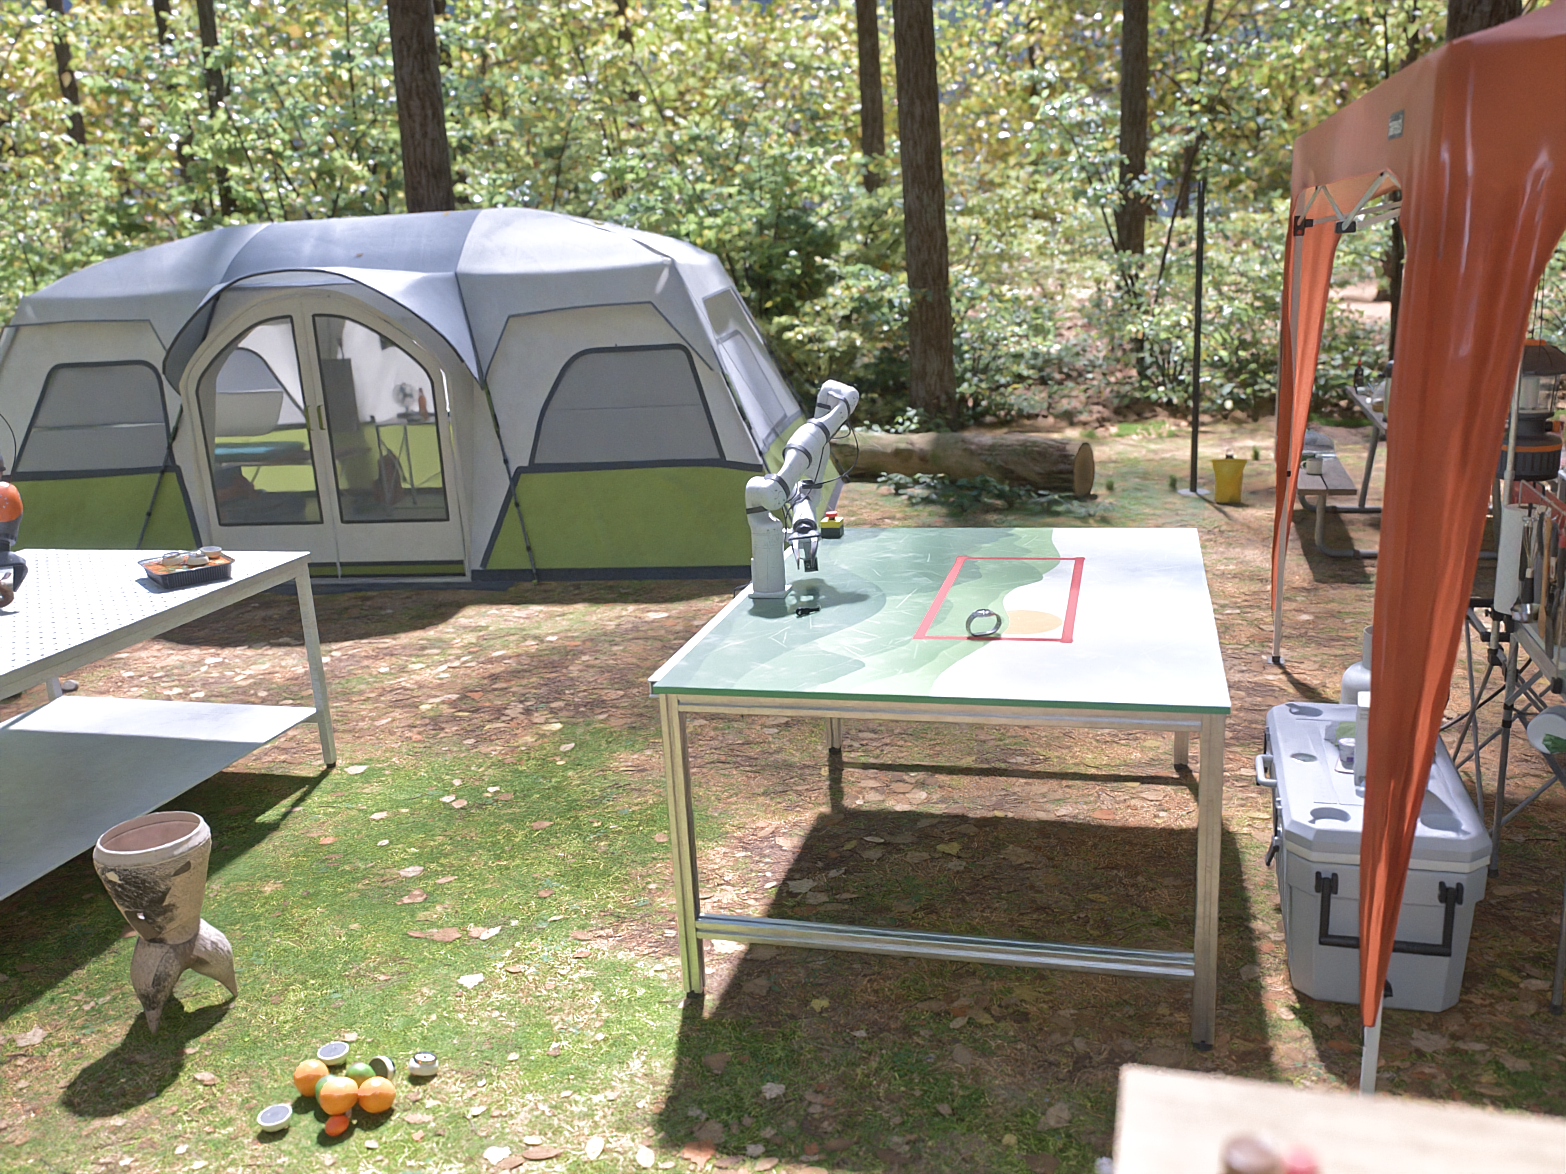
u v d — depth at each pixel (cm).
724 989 336.8
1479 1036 300.1
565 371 782.3
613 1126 286.8
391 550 784.5
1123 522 832.9
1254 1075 291.4
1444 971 305.0
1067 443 909.5
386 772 493.3
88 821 406.8
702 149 1643.8
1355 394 799.1
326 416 768.3
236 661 644.7
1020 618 348.3
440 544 778.4
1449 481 236.0
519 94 1962.4
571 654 624.7
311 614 486.2
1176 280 1441.7
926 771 465.8
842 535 457.3
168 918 327.4
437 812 454.9
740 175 1518.0
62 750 469.8
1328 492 685.9
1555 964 326.6
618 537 765.5
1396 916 261.4
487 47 1949.3
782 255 1597.9
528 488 776.7
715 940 360.4
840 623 353.2
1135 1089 115.3
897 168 1961.1
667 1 3230.7
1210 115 1338.1
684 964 331.1
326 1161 280.7
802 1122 284.1
